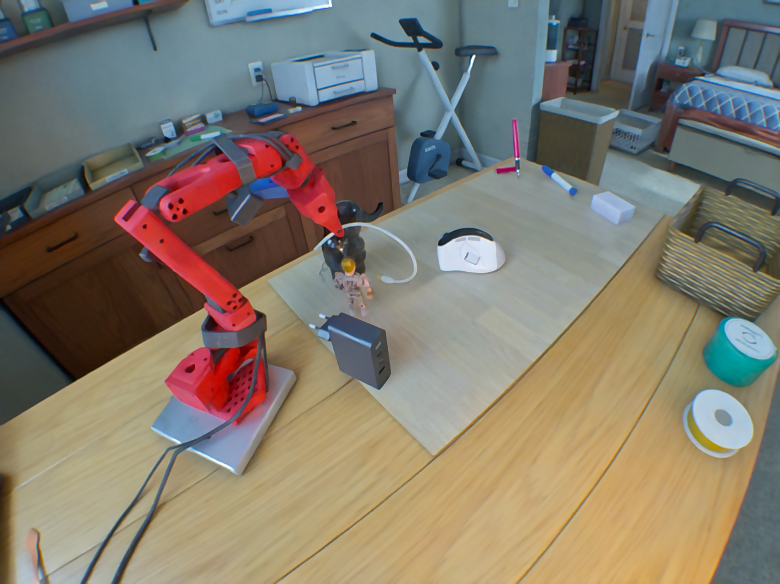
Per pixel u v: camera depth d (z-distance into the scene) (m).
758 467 0.863
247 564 0.282
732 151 2.036
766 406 0.332
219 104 1.526
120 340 1.307
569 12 4.070
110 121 1.251
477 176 0.839
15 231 0.882
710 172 2.233
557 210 0.695
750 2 2.709
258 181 0.421
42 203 1.020
